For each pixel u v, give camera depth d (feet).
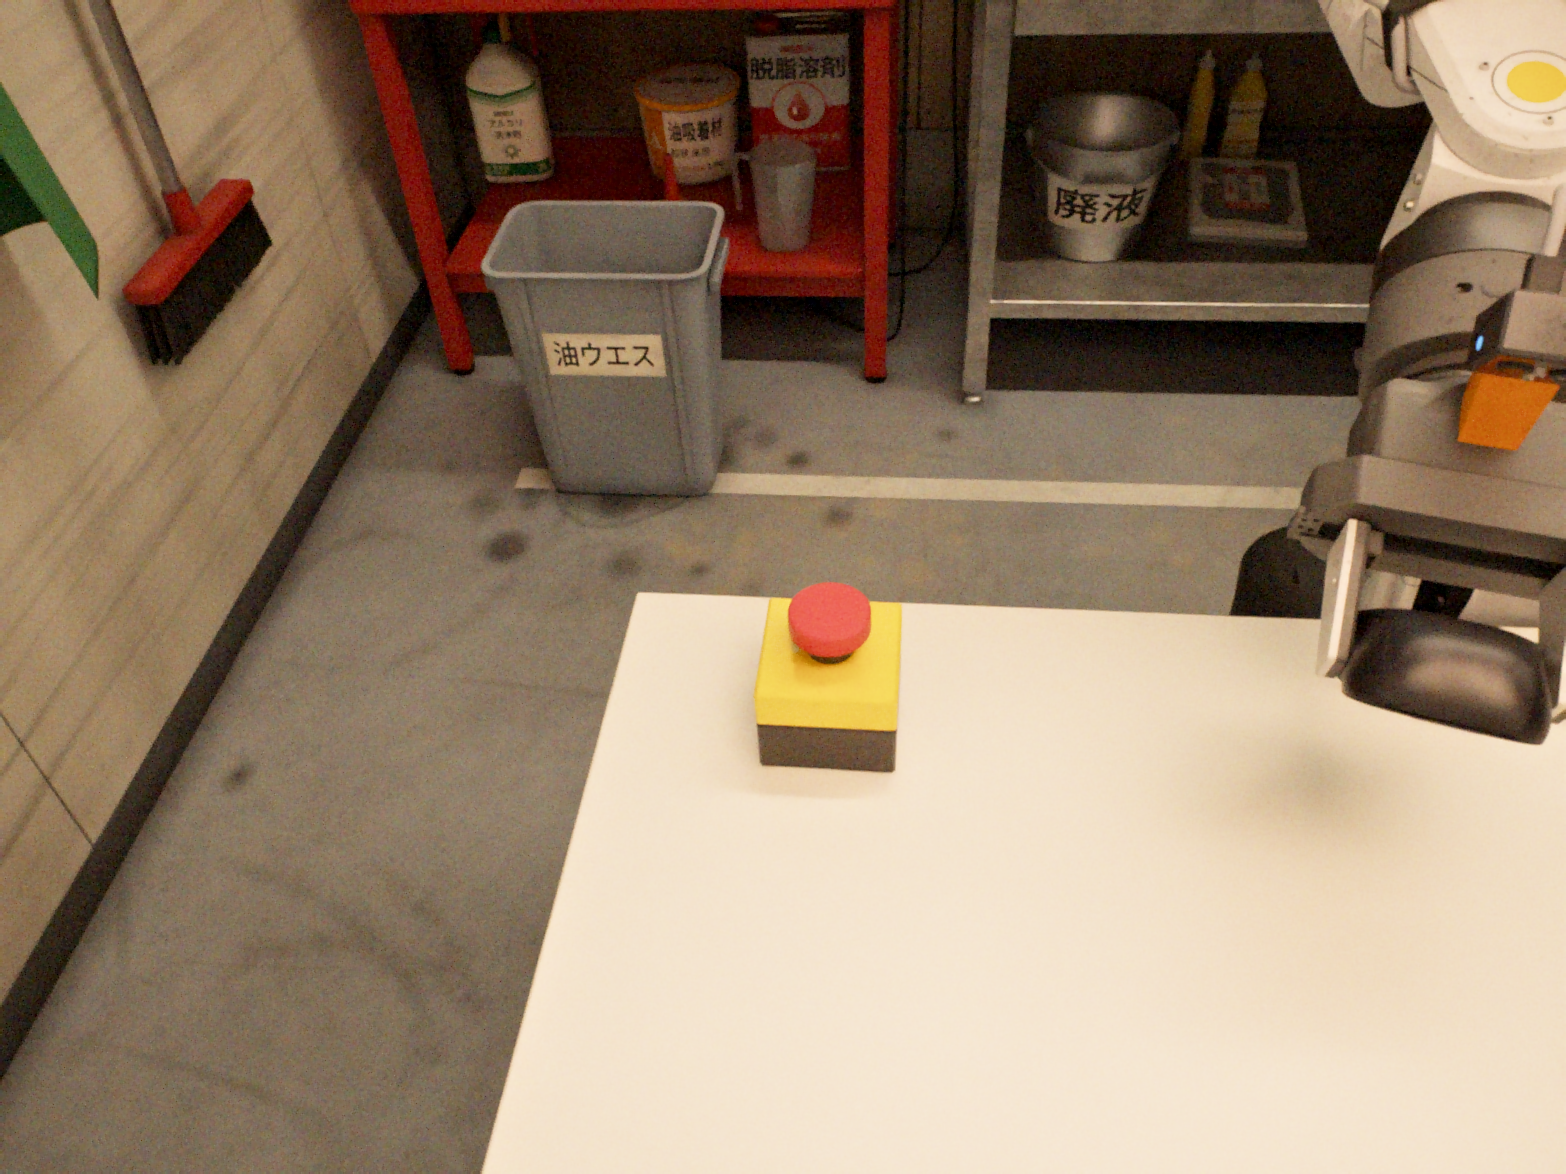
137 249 5.039
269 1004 4.598
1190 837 1.986
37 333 4.487
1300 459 6.569
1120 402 6.994
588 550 6.306
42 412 4.527
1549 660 1.665
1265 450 6.635
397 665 5.794
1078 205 6.552
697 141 7.350
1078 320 7.604
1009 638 2.311
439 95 8.073
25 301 4.422
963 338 7.520
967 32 7.577
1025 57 7.644
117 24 4.600
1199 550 6.108
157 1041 4.513
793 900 1.936
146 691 5.201
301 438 6.430
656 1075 1.746
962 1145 1.659
